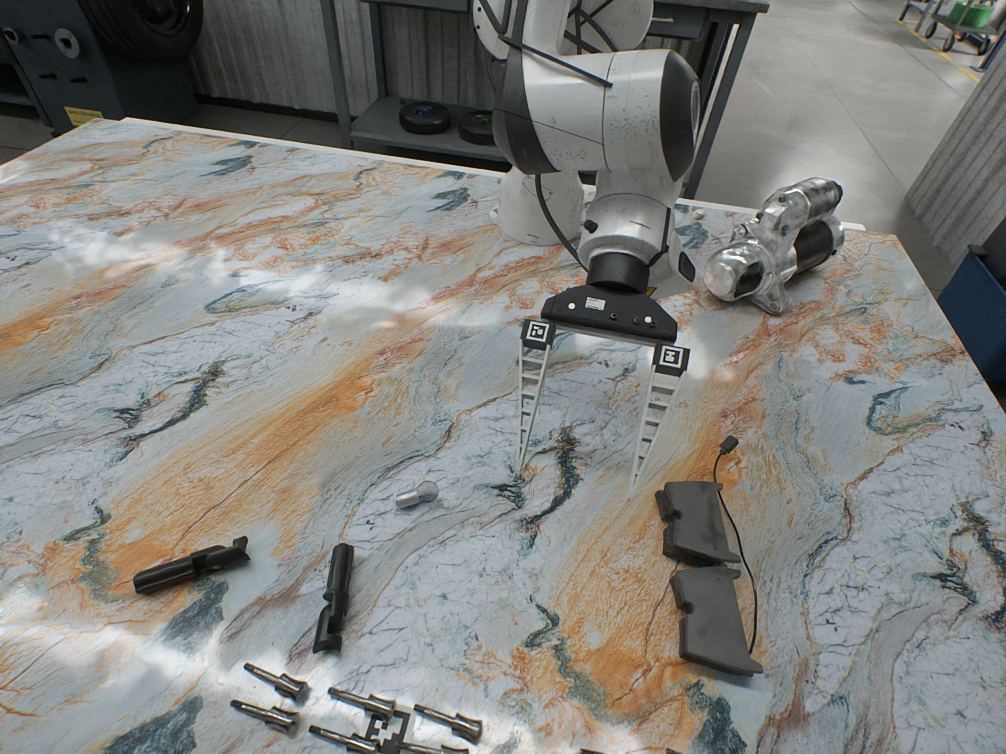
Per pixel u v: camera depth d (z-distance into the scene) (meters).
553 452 0.633
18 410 0.631
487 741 0.430
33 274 0.808
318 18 2.835
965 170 2.482
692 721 0.448
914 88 4.301
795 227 0.785
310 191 1.030
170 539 0.532
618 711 0.450
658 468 0.625
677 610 0.512
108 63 2.505
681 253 0.531
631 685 0.464
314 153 1.145
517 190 0.907
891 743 0.446
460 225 0.975
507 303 0.824
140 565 0.513
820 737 0.446
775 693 0.467
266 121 3.148
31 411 0.631
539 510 0.578
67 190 0.981
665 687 0.465
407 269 0.871
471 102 2.963
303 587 0.507
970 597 0.538
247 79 3.116
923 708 0.465
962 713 0.464
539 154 0.486
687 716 0.450
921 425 0.696
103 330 0.733
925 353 0.798
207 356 0.710
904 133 3.596
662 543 0.559
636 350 0.766
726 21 2.016
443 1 2.143
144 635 0.470
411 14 2.738
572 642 0.486
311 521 0.554
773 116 3.685
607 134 0.451
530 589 0.518
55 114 2.724
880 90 4.218
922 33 5.644
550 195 0.889
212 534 0.538
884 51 5.051
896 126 3.680
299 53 2.972
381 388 0.688
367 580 0.515
